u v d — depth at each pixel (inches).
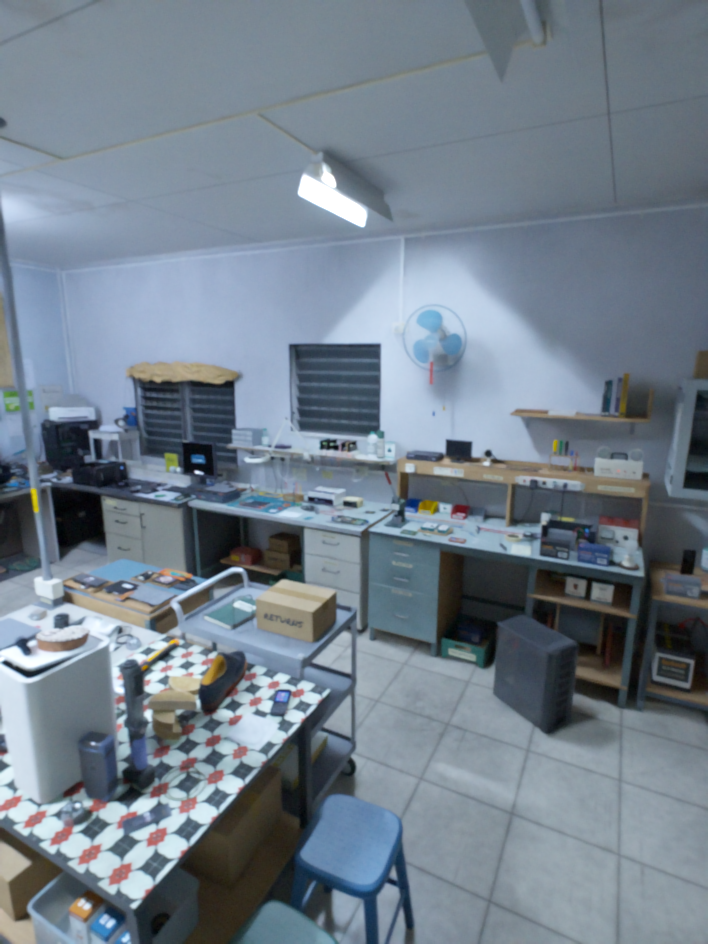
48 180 101.99
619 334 119.30
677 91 66.76
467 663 126.38
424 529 127.55
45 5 51.06
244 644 75.73
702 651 124.32
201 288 170.92
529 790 89.32
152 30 54.88
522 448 134.16
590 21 53.01
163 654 75.68
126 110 72.77
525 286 126.33
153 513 161.88
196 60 60.39
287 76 63.72
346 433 161.86
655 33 54.90
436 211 122.04
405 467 140.72
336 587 138.01
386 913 69.42
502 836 80.70
